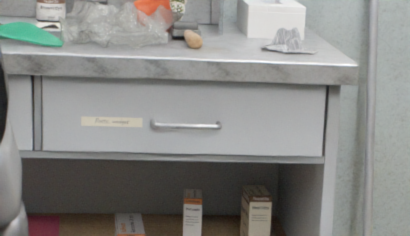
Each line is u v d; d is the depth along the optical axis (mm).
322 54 2138
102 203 2655
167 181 2665
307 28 2564
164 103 2028
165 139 2047
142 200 2668
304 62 2020
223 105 2047
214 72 1996
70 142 2020
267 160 2112
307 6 2637
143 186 2659
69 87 1991
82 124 2014
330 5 2646
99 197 2649
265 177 2702
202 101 2038
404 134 2770
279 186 2698
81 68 1956
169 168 2656
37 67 1943
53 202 2634
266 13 2313
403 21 2686
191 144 2058
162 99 2025
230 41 2247
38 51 1950
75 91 1995
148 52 2021
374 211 2816
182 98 2030
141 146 2044
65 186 2628
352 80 2042
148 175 2653
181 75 1988
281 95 2059
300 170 2399
